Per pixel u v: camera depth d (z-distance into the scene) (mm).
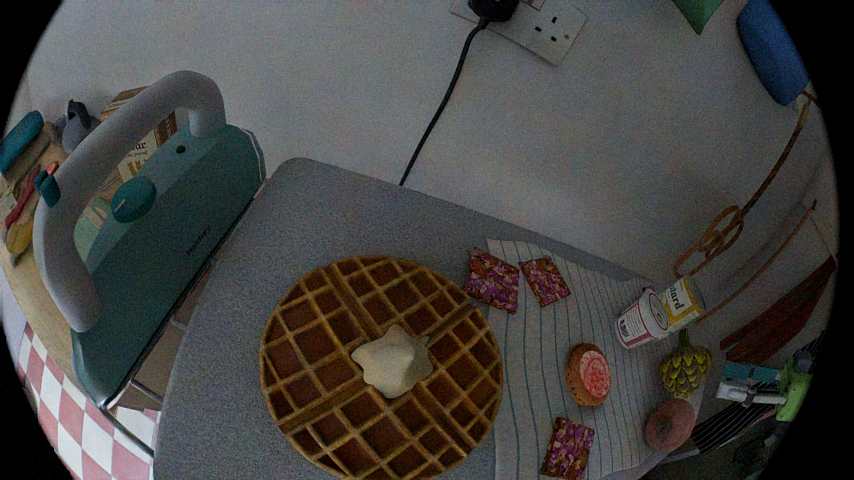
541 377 205
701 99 214
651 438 154
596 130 312
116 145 73
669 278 588
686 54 175
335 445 113
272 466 99
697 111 232
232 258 180
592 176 371
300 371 136
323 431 121
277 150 376
